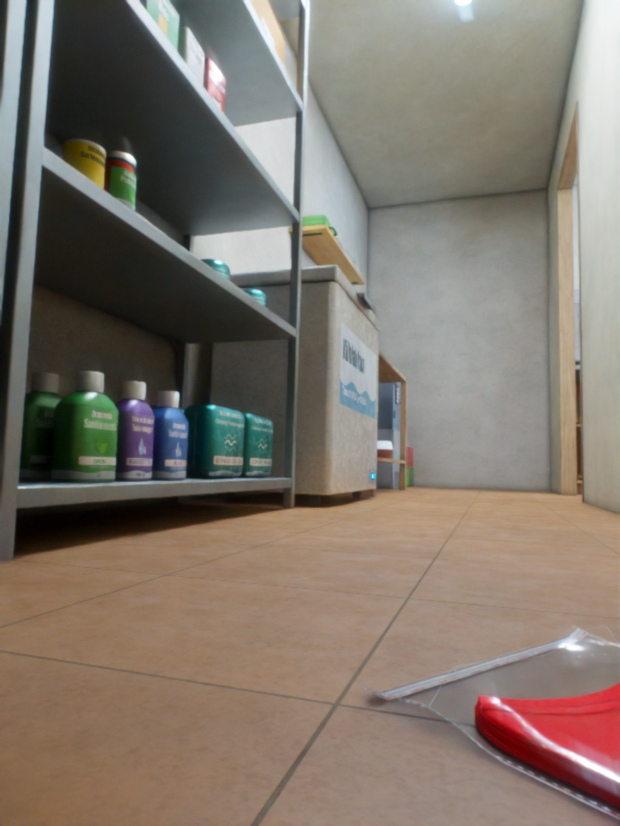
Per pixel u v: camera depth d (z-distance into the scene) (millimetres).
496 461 4687
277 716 320
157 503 1947
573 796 244
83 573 710
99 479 1031
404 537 1179
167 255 1195
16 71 793
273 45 1886
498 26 3047
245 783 252
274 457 2031
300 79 2007
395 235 5128
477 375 4797
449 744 293
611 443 2201
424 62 3332
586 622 542
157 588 637
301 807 235
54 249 1179
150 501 1907
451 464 4793
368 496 2866
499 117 3829
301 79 2006
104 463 1044
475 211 4931
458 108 3746
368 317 2543
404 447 3889
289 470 1883
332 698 347
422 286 5010
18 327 796
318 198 3742
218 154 1543
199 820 225
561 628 519
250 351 2099
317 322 2030
